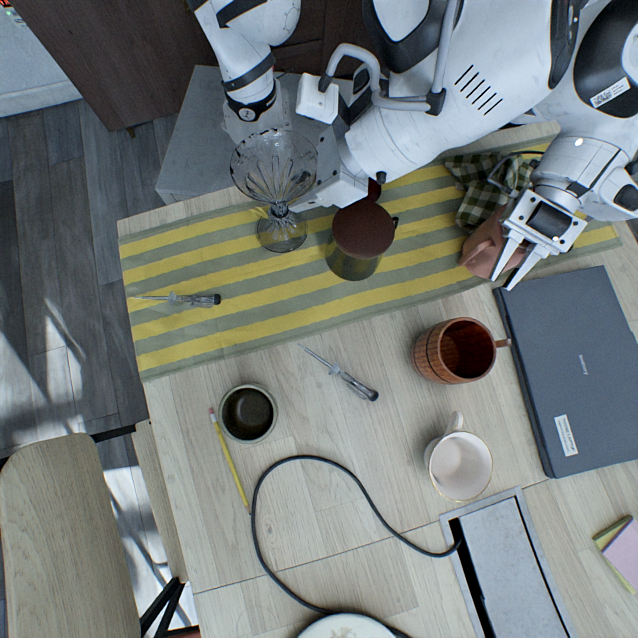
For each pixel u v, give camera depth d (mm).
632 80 290
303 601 453
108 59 1038
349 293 547
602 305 523
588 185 349
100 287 1315
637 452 477
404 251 561
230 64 592
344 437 504
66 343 1270
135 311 536
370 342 532
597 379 498
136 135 1459
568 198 369
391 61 249
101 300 1304
